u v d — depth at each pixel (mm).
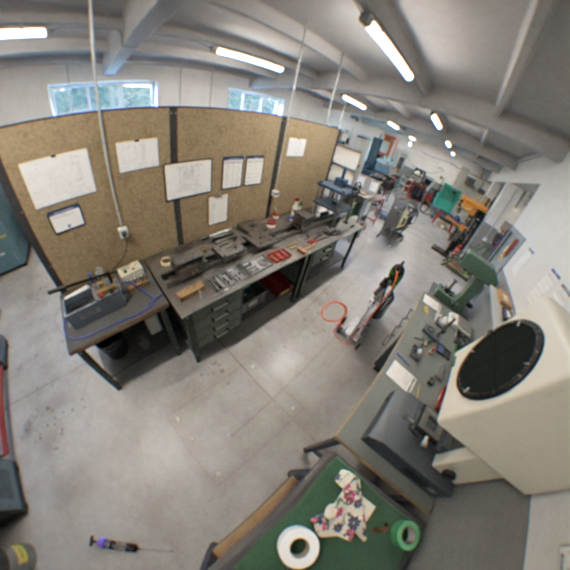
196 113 1280
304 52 1982
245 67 2750
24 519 576
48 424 1112
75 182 975
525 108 1153
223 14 1167
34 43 873
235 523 1026
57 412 1209
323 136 2386
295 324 2502
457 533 449
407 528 564
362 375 2129
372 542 533
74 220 1096
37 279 2116
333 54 1741
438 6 595
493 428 392
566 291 720
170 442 1363
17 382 1216
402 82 2058
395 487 753
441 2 556
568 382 233
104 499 907
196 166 1575
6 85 1157
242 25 1385
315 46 1557
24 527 541
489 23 529
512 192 3173
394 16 829
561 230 964
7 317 1599
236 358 2058
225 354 2066
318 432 1642
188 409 1598
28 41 820
